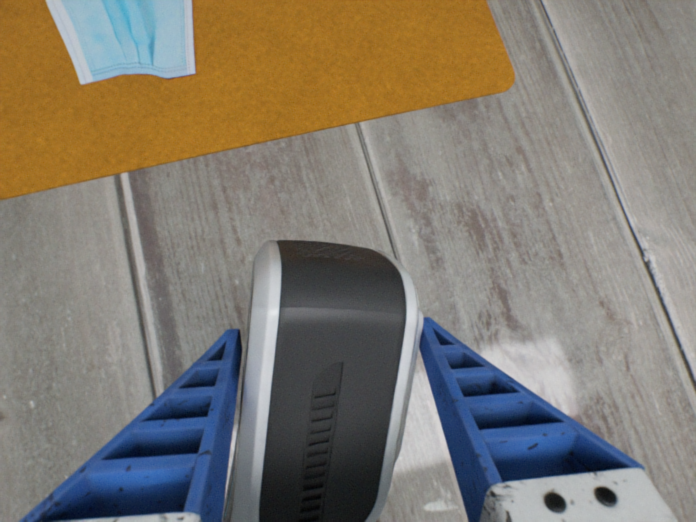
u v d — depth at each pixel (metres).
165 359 0.341
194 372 0.137
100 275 0.351
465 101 0.407
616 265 0.382
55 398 0.329
